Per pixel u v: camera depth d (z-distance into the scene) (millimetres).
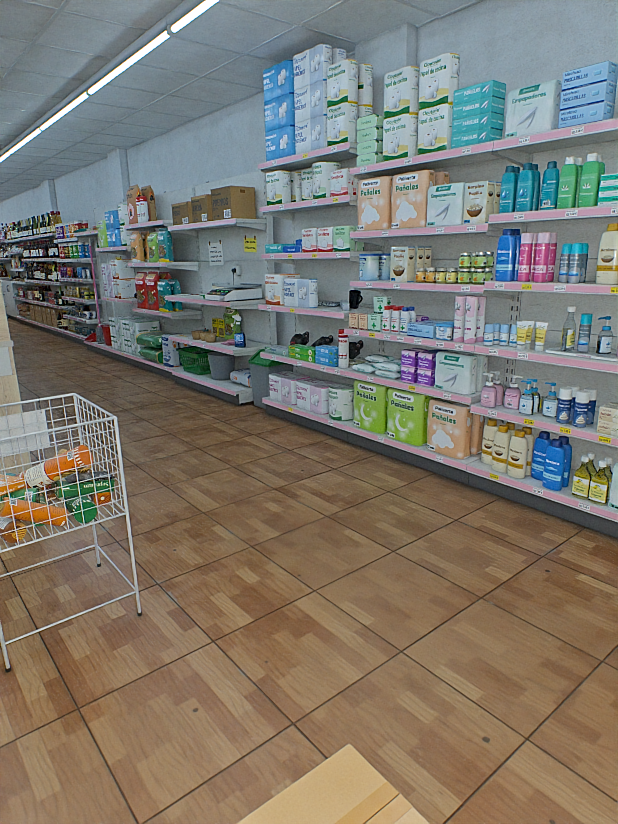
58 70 3958
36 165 7872
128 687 1673
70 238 7918
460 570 2258
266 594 2123
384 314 3302
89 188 8051
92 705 1607
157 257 5626
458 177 3115
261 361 4622
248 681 1688
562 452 2597
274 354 4282
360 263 3441
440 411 3115
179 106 4979
